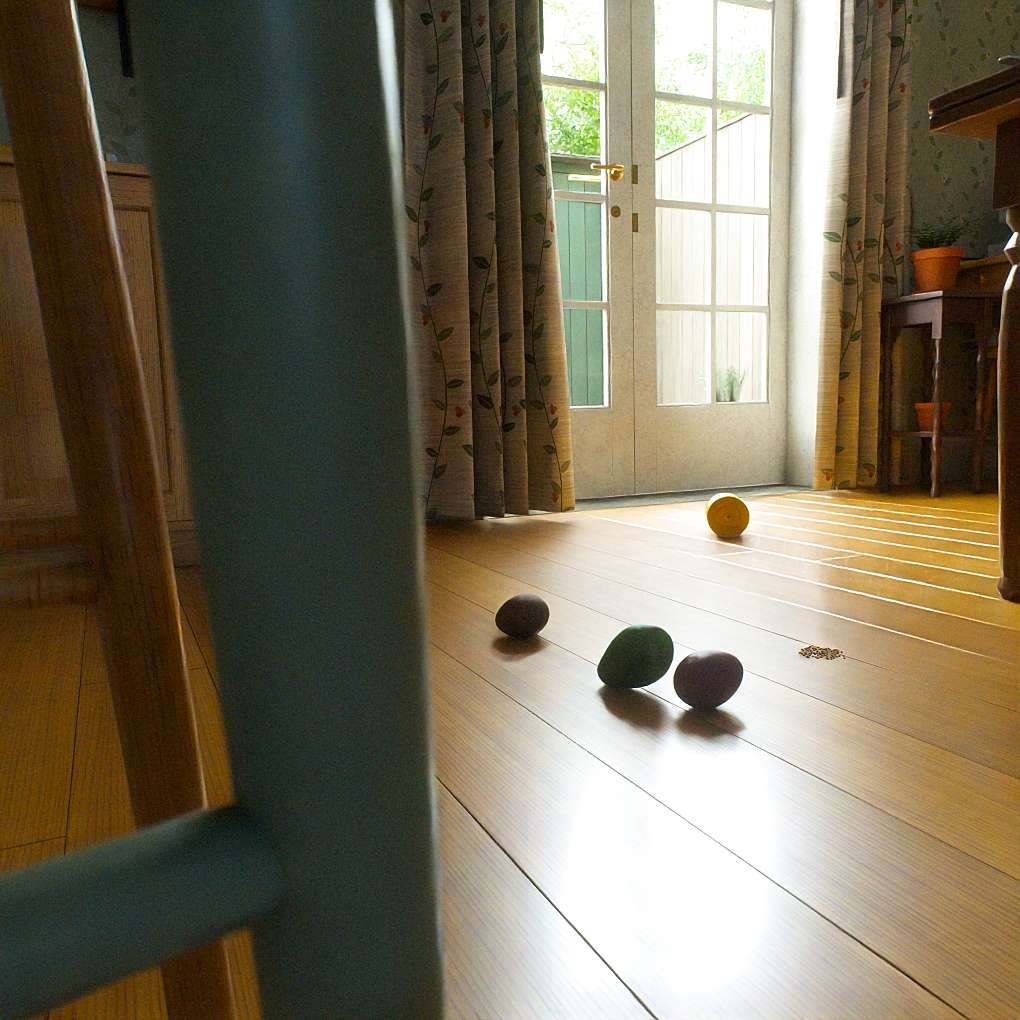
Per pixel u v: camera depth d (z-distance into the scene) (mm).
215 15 102
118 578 354
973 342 3007
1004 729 842
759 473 3197
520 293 2308
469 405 2261
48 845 666
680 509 2603
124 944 115
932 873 593
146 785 361
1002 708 898
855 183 2783
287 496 114
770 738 830
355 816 127
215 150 105
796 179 3098
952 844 631
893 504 2588
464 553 1923
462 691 988
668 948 518
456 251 2225
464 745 831
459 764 787
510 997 479
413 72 2238
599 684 1001
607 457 2922
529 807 700
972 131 1337
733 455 3140
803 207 3077
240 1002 483
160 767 361
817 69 2981
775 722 871
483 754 808
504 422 2402
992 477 3325
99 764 815
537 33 2260
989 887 576
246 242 107
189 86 104
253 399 111
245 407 112
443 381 2289
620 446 2940
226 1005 379
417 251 2283
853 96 2767
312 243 109
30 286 1680
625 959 508
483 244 2281
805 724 864
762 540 1991
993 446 3335
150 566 359
